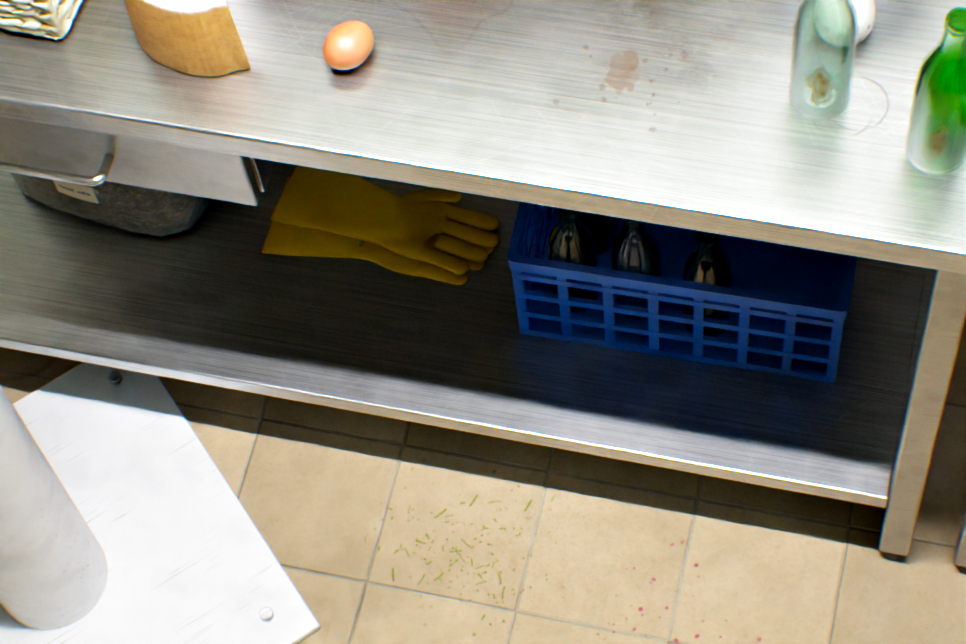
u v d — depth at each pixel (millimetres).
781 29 2253
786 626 2867
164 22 2206
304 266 2930
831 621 2865
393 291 2903
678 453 2770
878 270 2864
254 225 2964
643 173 2189
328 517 2984
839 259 2869
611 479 2978
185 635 2908
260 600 2922
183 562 2954
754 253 2883
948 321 2289
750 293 2638
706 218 2173
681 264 2884
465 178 2212
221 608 2921
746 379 2808
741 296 2637
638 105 2225
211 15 2192
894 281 2855
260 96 2264
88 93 2281
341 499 2994
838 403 2784
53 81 2291
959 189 2154
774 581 2896
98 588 2921
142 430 3047
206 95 2269
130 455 3031
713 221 2175
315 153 2237
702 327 2737
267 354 2876
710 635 2869
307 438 3039
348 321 2888
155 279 2938
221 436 3050
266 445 3039
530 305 2867
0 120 2351
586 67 2250
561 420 2802
